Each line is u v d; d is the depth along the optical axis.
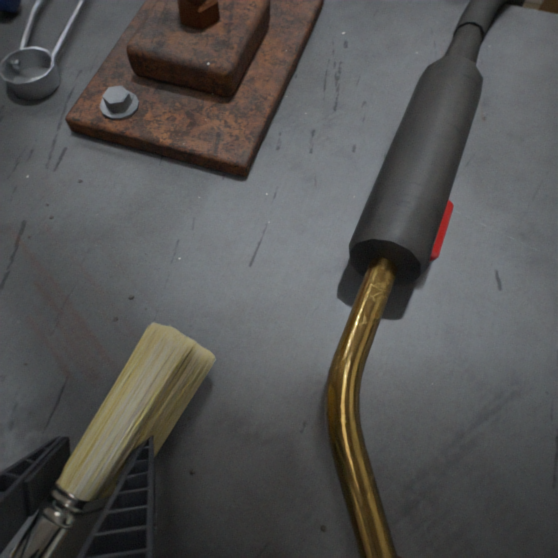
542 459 0.210
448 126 0.237
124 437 0.158
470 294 0.244
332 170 0.279
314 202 0.270
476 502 0.203
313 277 0.250
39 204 0.272
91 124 0.281
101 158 0.285
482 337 0.235
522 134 0.289
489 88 0.305
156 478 0.209
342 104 0.301
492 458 0.211
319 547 0.197
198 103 0.287
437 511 0.202
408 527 0.200
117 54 0.305
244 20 0.284
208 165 0.277
